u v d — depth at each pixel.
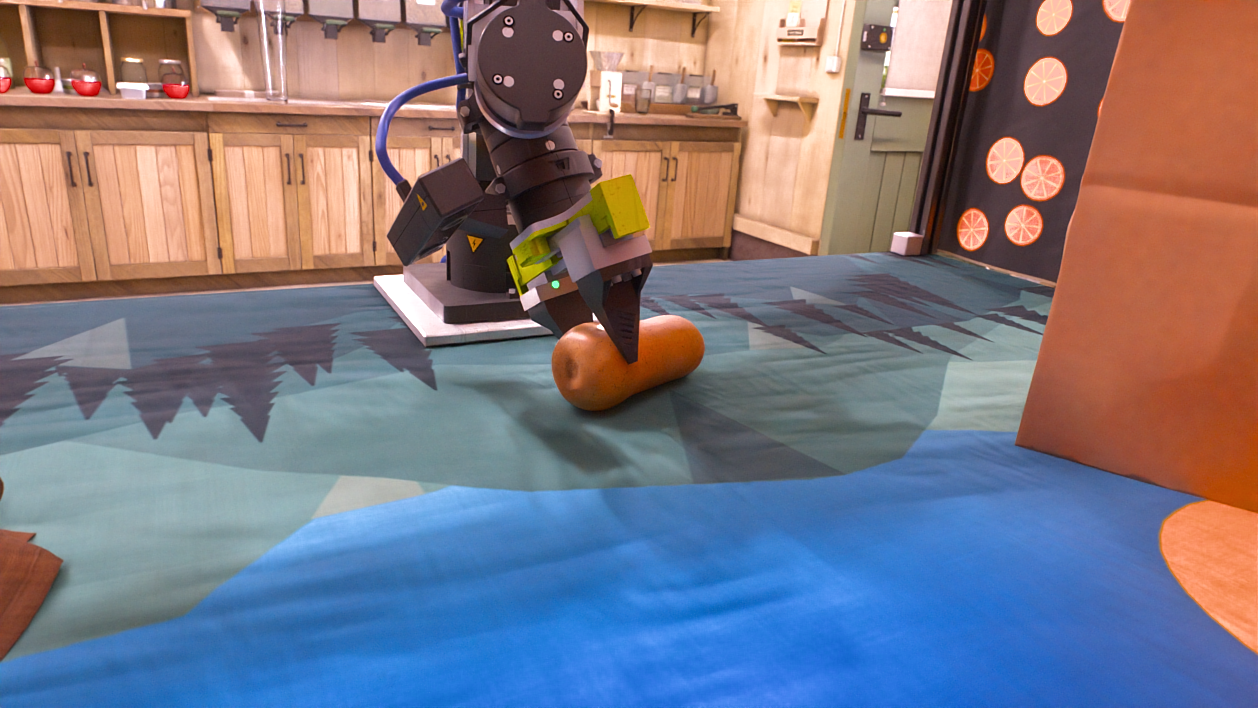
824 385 0.607
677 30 4.924
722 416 0.540
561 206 0.510
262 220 3.651
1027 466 0.498
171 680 0.288
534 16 0.453
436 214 0.445
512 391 0.558
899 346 0.710
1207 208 0.440
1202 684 0.321
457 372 0.585
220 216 3.558
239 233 3.624
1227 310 0.440
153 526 0.377
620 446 0.488
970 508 0.443
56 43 3.537
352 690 0.289
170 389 0.524
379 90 4.228
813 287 0.891
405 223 0.500
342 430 0.484
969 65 1.024
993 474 0.484
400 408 0.519
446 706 0.285
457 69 0.641
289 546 0.369
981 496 0.457
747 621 0.339
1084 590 0.377
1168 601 0.372
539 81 0.452
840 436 0.522
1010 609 0.359
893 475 0.475
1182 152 0.441
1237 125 0.426
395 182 0.514
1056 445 0.511
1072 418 0.500
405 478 0.435
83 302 0.680
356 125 3.702
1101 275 0.474
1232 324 0.440
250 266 3.684
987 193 1.043
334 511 0.399
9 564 0.330
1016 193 1.004
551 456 0.470
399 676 0.297
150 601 0.327
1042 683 0.315
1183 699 0.312
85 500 0.394
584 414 0.529
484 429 0.498
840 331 0.741
